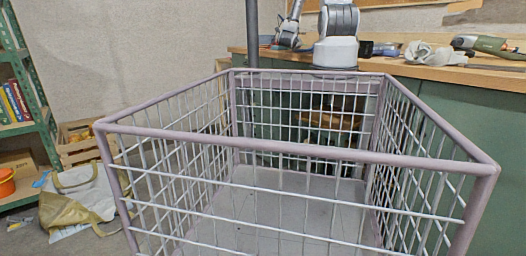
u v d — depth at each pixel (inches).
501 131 27.73
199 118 92.75
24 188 56.62
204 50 86.13
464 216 9.88
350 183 32.25
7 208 52.08
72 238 49.04
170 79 81.69
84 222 50.15
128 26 69.91
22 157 59.32
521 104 25.91
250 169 35.72
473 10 44.89
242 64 69.46
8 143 61.28
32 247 47.11
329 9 29.29
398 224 18.67
